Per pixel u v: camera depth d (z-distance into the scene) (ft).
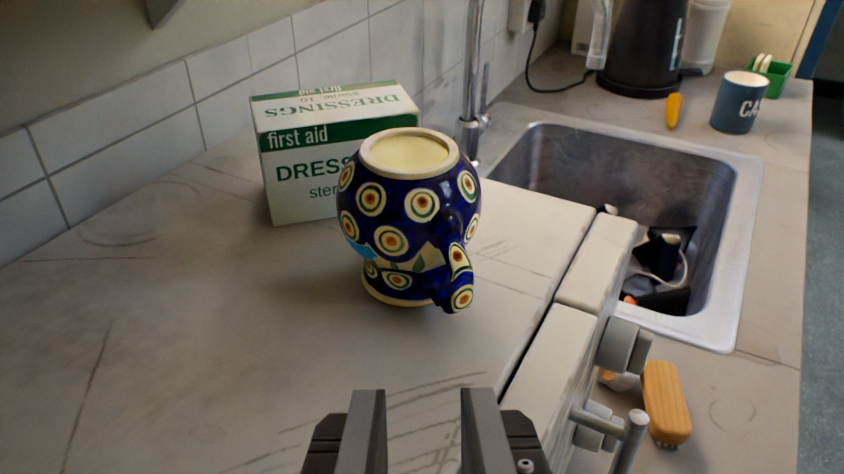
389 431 0.958
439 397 1.012
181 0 1.530
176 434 0.954
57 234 1.530
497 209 1.468
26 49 1.363
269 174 1.321
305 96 1.400
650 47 4.003
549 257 1.317
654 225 3.873
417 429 0.961
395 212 1.016
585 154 3.868
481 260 1.308
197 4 1.745
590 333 1.144
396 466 0.909
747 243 2.814
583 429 1.586
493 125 3.820
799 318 2.433
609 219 1.445
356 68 2.523
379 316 1.169
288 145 1.294
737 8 4.450
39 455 0.923
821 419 5.629
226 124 1.946
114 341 1.115
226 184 1.560
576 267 1.299
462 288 1.047
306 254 1.325
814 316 6.734
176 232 1.390
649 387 2.012
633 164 3.748
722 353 2.277
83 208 1.574
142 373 1.054
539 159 4.003
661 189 3.739
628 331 1.396
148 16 1.615
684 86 4.344
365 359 1.080
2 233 1.404
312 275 1.267
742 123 3.684
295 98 1.391
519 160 3.807
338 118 1.306
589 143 3.820
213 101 1.867
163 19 1.590
